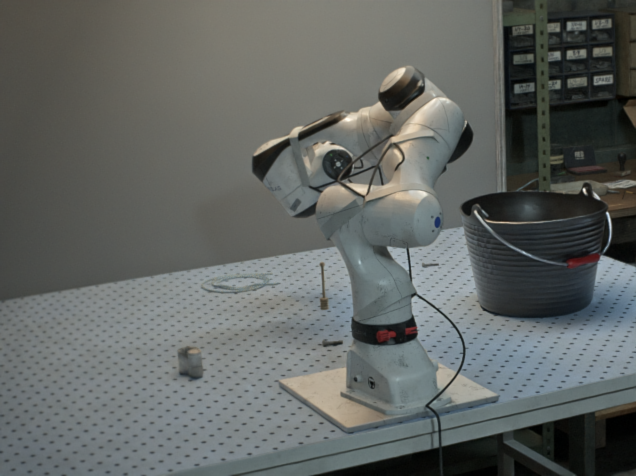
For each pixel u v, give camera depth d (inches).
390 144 114.51
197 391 118.02
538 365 122.17
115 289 147.70
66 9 141.86
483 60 165.74
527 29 182.94
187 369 121.83
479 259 134.66
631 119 192.37
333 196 112.84
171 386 119.29
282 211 157.90
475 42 164.76
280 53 153.93
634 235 178.07
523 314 134.29
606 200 178.52
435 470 176.44
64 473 101.99
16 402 116.17
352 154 136.00
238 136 153.67
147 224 150.85
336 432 108.85
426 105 117.30
